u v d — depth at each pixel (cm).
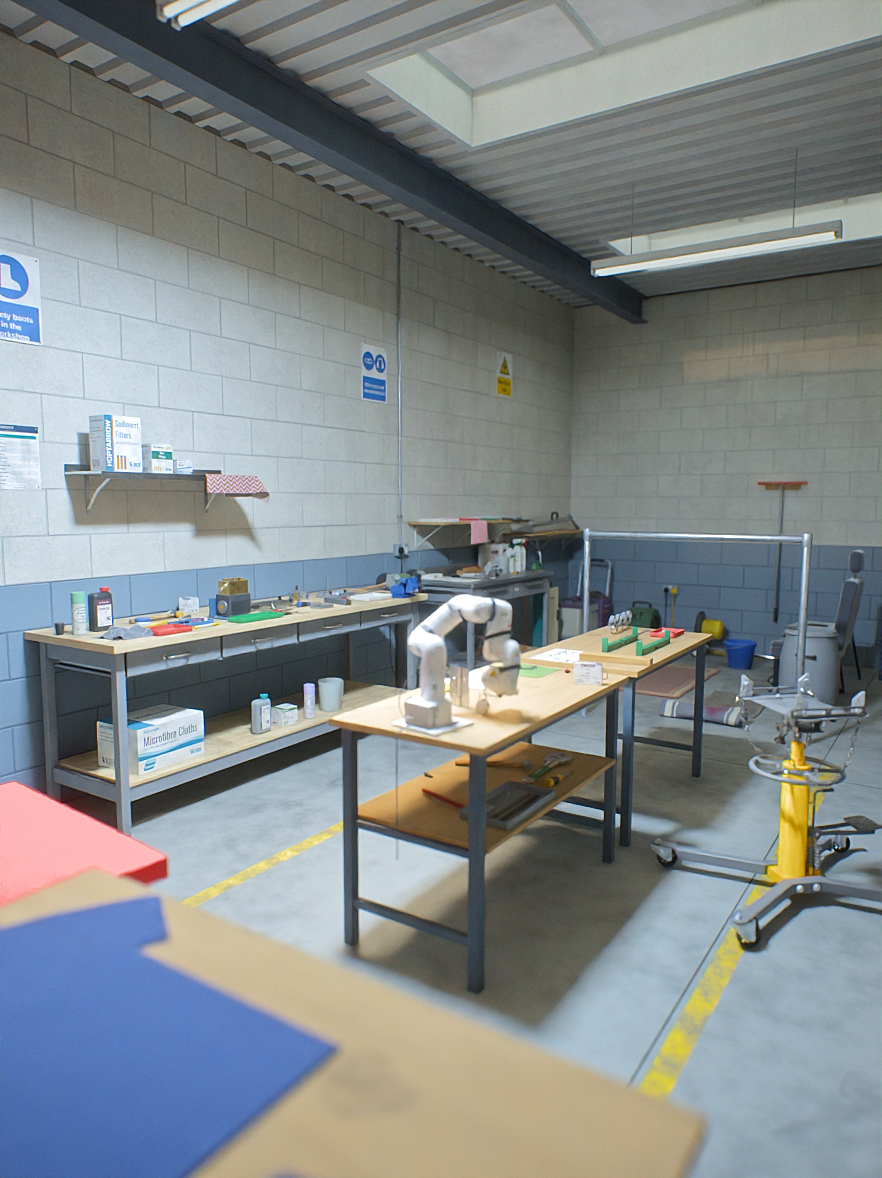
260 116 389.5
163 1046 107.5
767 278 760.3
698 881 328.5
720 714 557.7
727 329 794.8
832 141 474.5
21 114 372.6
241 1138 92.6
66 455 401.3
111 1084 100.5
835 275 739.7
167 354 446.9
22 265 376.8
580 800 371.8
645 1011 244.6
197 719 407.7
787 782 298.5
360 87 412.5
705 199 571.1
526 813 274.2
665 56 414.7
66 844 202.7
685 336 817.4
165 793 425.5
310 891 319.1
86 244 403.1
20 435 381.1
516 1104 98.0
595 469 882.1
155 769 387.1
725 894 317.7
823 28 375.3
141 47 330.5
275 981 122.9
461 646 726.6
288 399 526.6
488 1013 243.4
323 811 401.5
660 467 843.1
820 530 765.5
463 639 728.1
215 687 490.3
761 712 593.1
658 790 432.1
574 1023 238.8
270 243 505.3
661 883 326.7
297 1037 109.3
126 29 331.2
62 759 403.1
